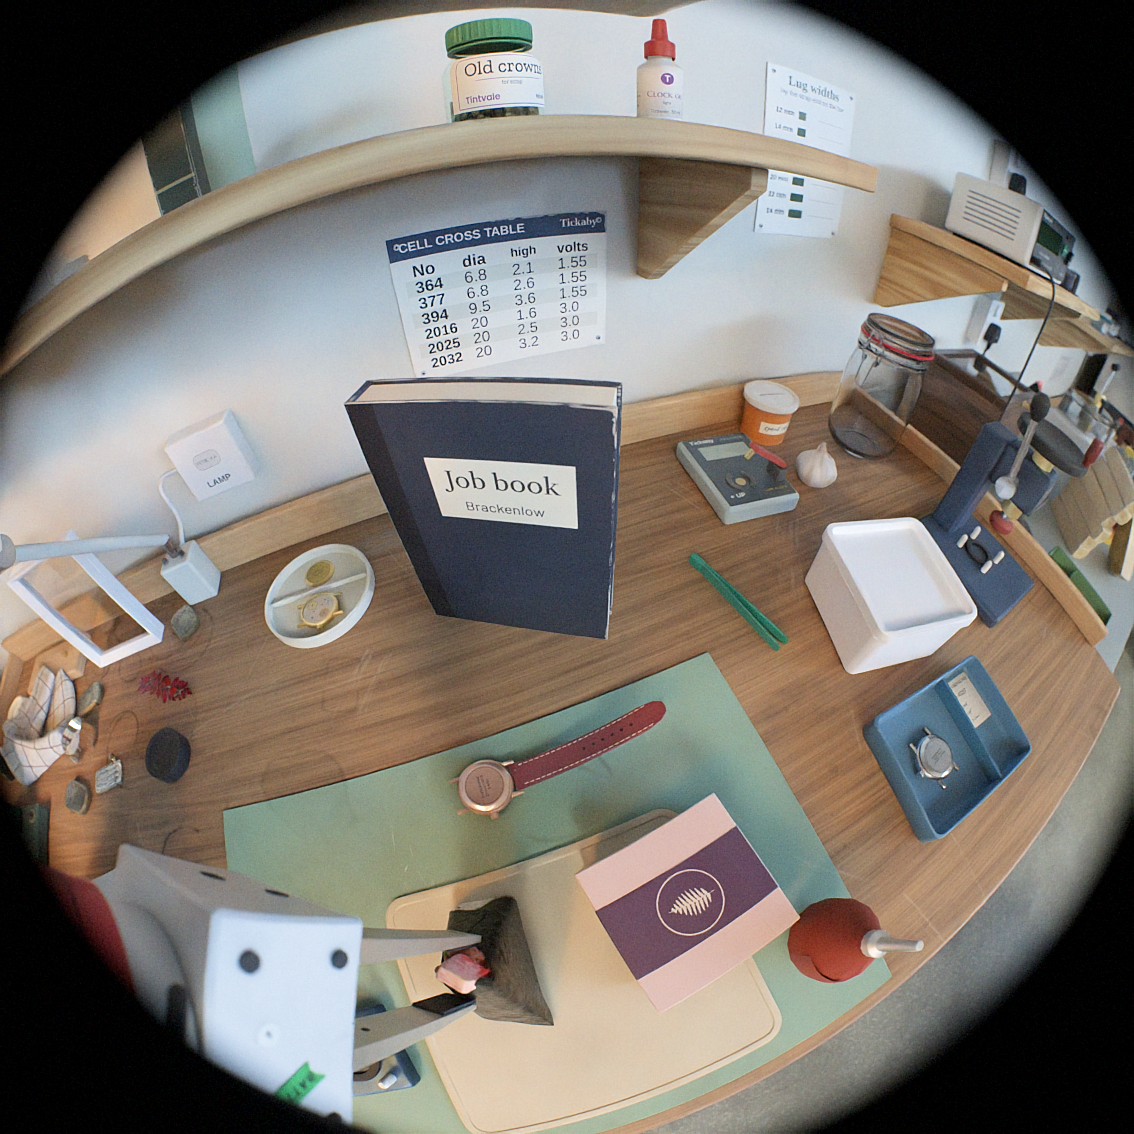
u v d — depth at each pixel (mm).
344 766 305
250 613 400
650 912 203
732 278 448
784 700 328
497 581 334
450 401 217
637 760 305
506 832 275
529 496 260
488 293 378
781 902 198
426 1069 165
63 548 204
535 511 269
